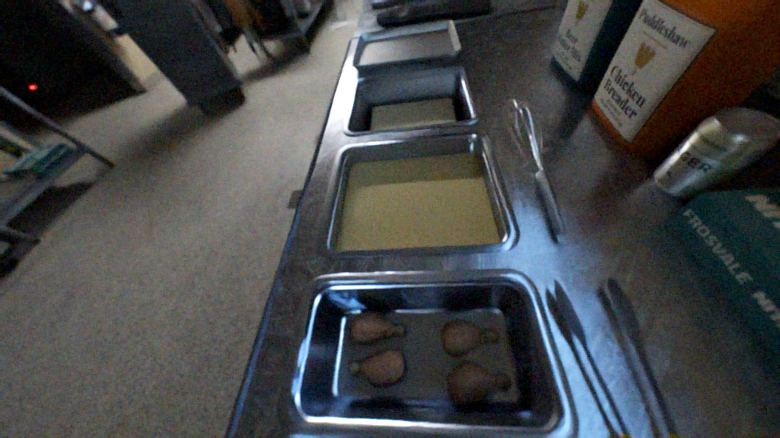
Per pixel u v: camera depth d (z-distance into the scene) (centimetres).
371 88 76.1
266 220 160.5
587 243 35.6
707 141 31.4
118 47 291.1
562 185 42.1
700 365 26.2
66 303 144.6
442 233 44.3
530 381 32.0
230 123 240.5
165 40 204.9
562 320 30.4
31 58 311.7
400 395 35.8
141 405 107.8
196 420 101.8
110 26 270.6
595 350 28.2
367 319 39.5
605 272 33.0
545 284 33.2
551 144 48.0
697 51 31.3
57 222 189.2
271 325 35.1
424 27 88.0
